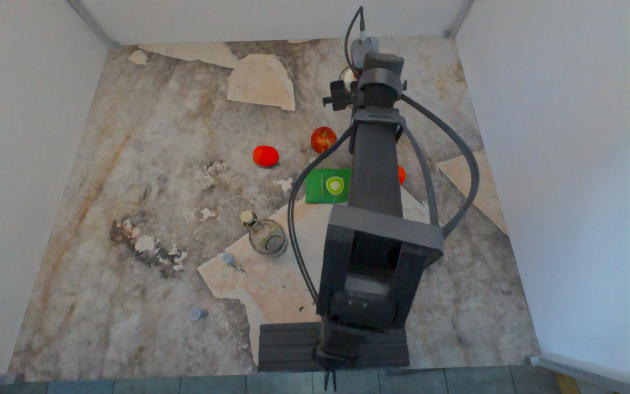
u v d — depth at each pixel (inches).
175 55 35.48
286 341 22.77
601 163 17.83
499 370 52.30
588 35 18.40
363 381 51.90
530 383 51.52
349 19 33.82
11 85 24.29
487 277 25.52
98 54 34.16
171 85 33.77
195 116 32.14
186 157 30.25
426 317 24.39
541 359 22.35
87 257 26.54
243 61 35.01
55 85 28.39
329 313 10.68
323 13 32.99
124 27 33.88
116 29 34.10
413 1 31.96
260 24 34.08
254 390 51.57
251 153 30.34
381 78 15.34
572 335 20.32
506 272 25.66
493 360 23.18
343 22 34.17
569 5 19.69
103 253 26.66
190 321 24.47
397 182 10.87
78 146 30.88
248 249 26.65
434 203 9.54
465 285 25.30
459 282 25.39
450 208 27.90
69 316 24.71
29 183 25.53
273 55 35.31
